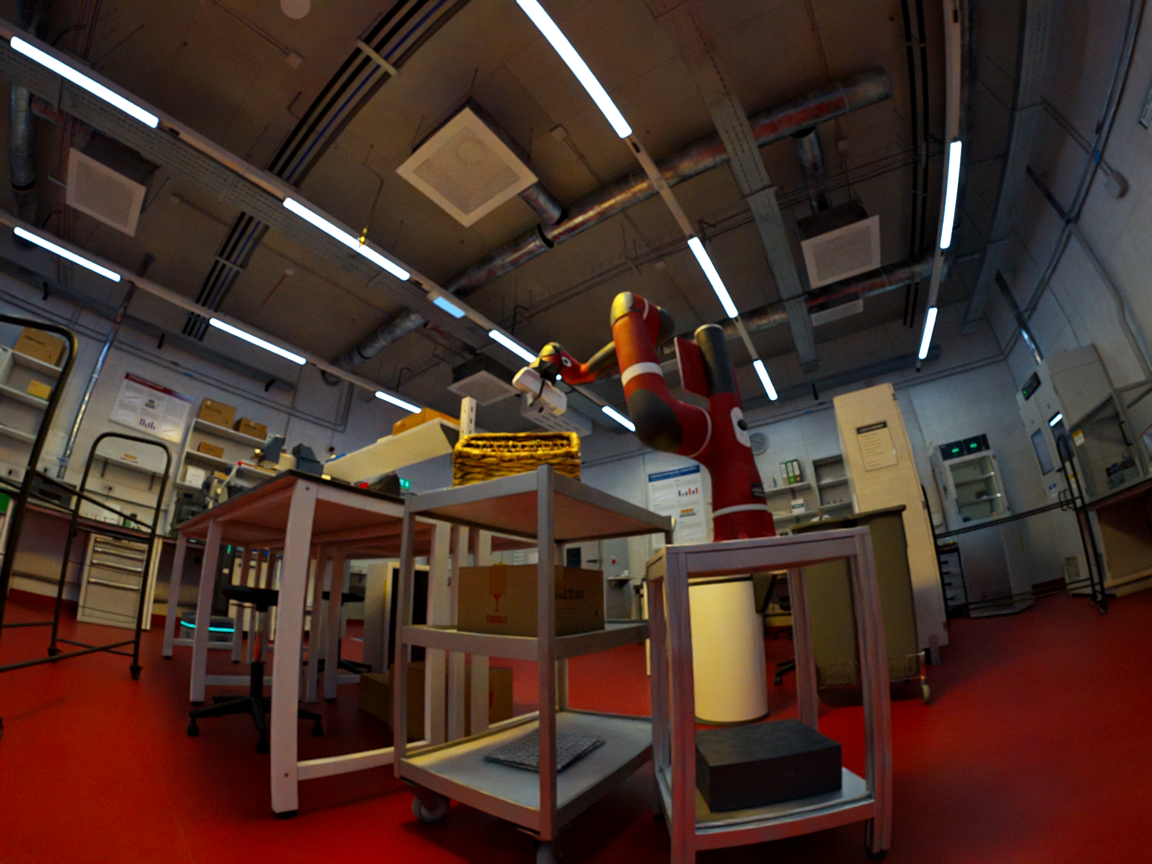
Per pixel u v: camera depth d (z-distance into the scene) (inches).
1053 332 104.89
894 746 38.28
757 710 61.79
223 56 77.20
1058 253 87.16
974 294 129.68
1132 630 38.92
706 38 68.95
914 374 179.52
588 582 44.44
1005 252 123.38
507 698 63.69
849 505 181.84
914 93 82.91
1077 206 70.88
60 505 52.90
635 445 270.39
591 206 128.63
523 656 30.27
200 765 33.47
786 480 197.24
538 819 24.73
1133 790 11.07
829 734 48.33
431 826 31.70
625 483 266.25
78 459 116.03
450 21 81.50
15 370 97.23
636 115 108.15
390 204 136.01
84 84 50.09
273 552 109.54
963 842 17.10
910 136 99.66
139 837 17.71
